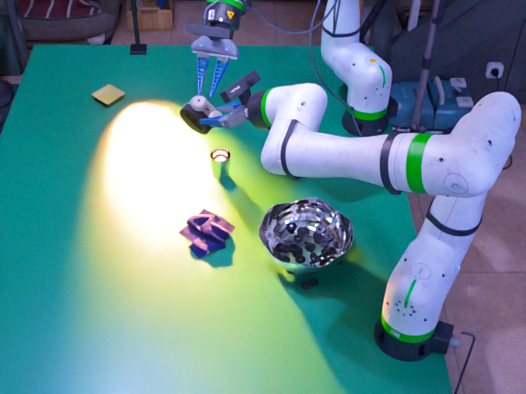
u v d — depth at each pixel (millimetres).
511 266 3106
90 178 2347
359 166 1592
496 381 2703
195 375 1833
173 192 2306
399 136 1557
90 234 2172
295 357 1875
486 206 3364
